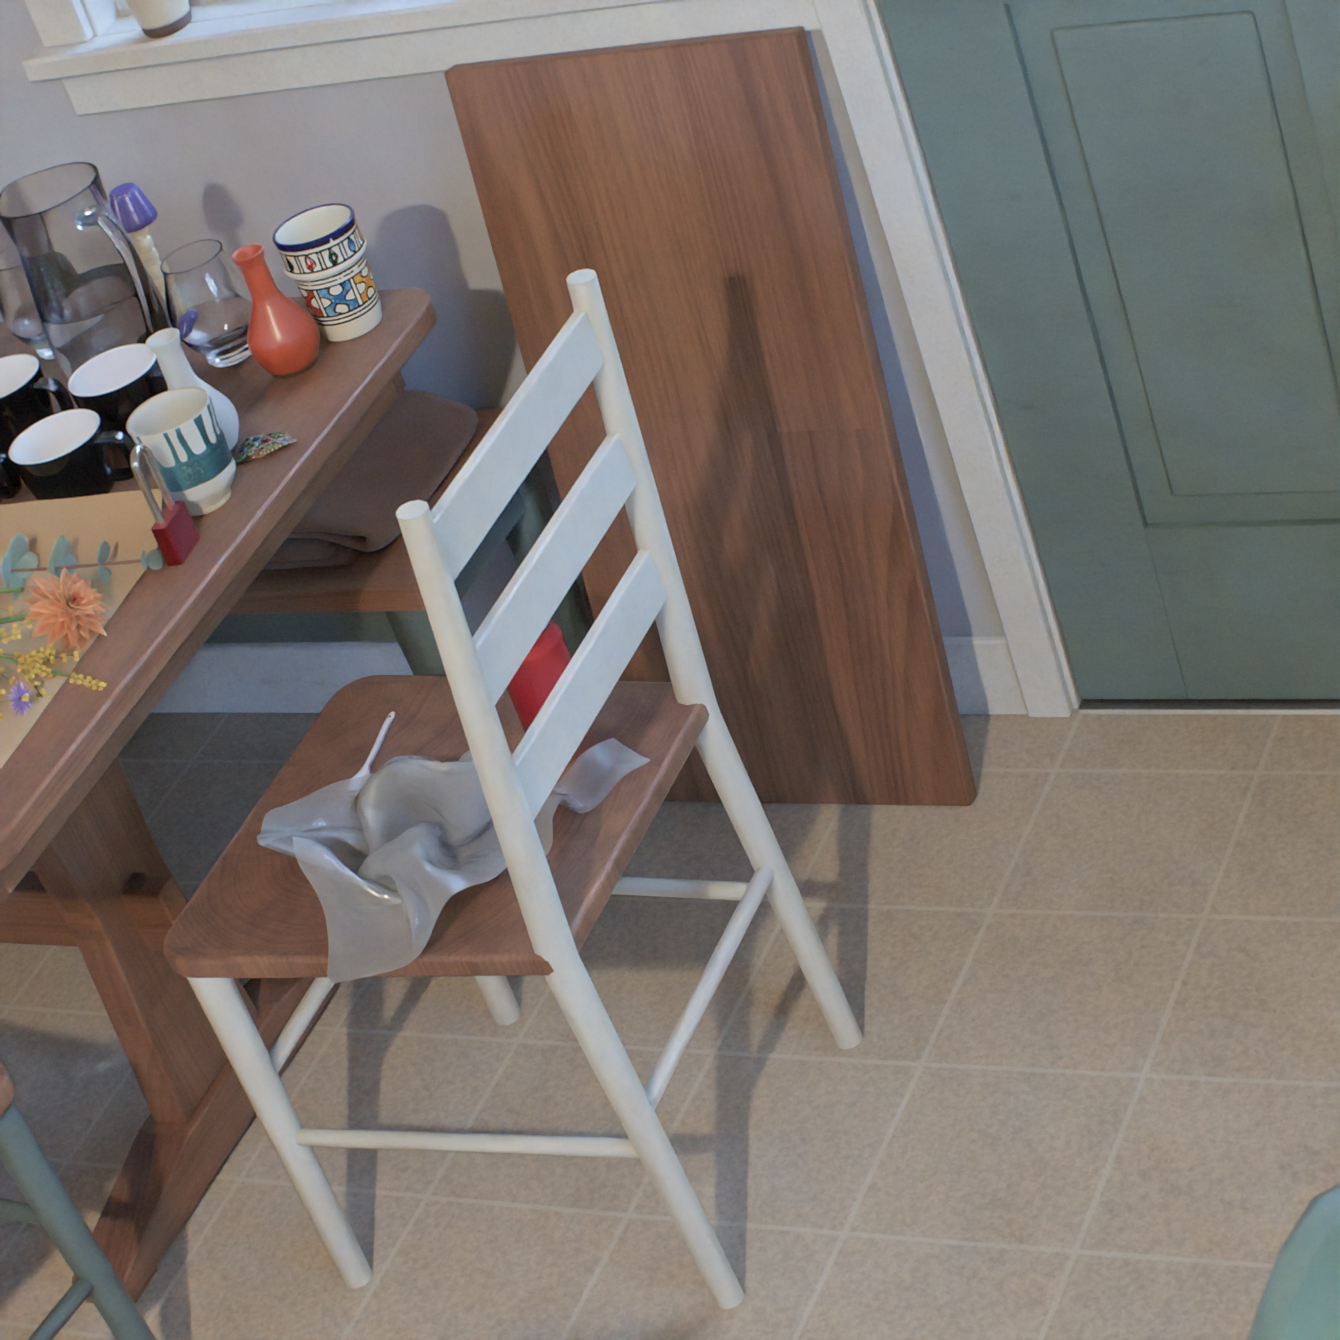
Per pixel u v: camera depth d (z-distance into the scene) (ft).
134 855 10.278
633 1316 9.510
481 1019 10.919
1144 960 10.140
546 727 8.555
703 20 10.010
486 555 11.064
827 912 10.834
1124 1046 9.838
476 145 10.517
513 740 9.566
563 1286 9.708
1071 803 10.921
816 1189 9.730
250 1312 10.028
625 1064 8.905
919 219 10.179
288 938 9.073
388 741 9.769
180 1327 10.065
